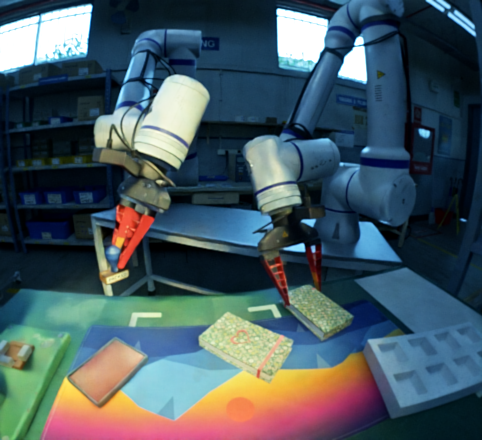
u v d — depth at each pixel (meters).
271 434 0.191
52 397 0.205
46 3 1.808
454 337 0.246
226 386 0.267
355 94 2.597
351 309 0.416
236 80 2.387
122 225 0.397
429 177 3.088
